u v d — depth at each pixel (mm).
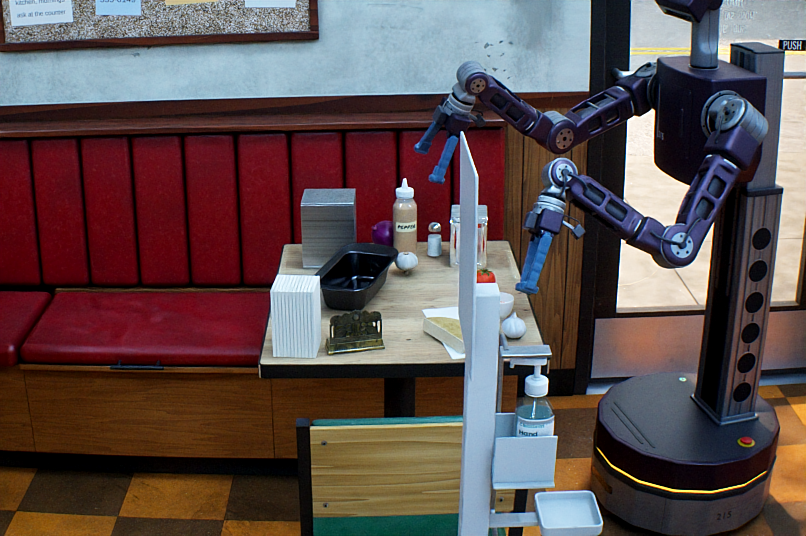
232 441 3026
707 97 2356
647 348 3422
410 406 2510
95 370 2965
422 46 3159
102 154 3253
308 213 2606
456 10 3118
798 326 3343
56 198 3300
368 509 1815
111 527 2876
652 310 3391
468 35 3135
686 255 2201
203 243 3281
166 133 3192
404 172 3166
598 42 3100
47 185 3294
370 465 1773
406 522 2069
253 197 3232
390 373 2137
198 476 3117
